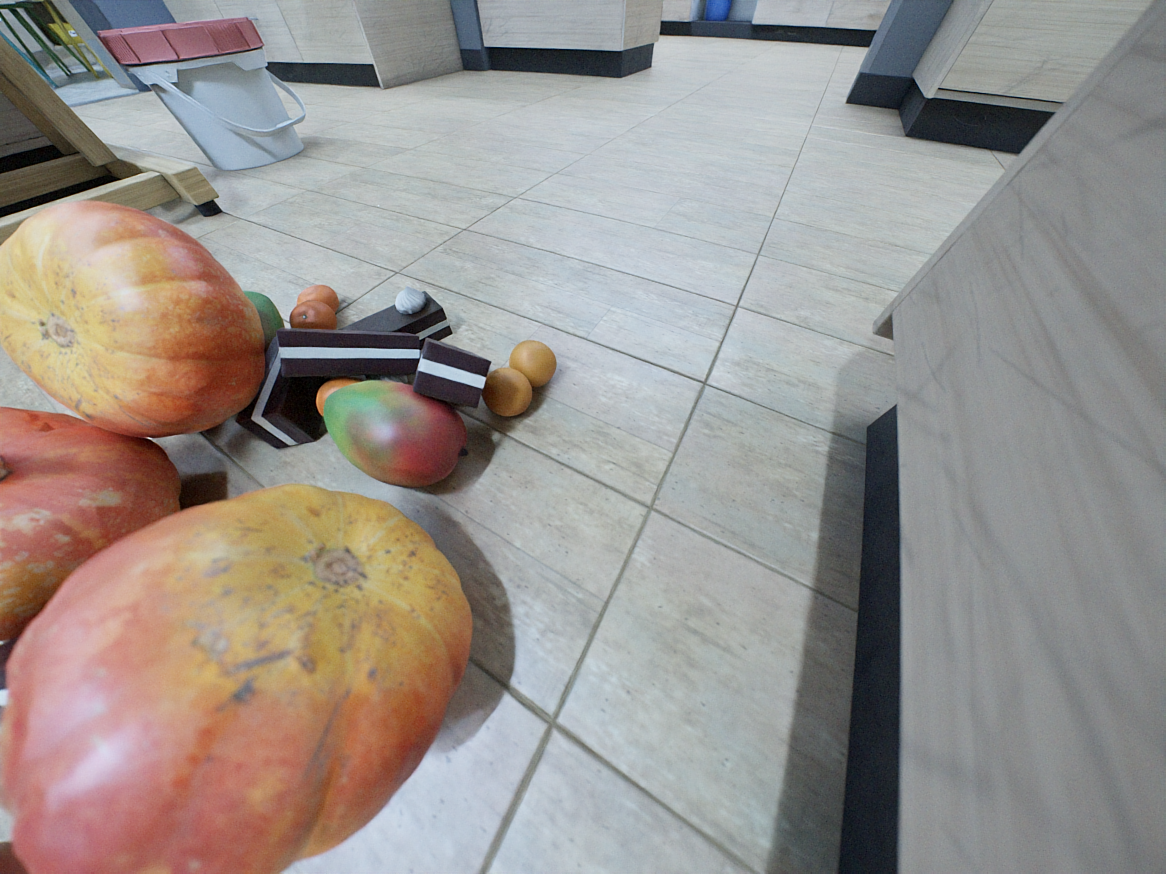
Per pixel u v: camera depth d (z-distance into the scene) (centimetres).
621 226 59.4
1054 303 12.1
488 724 20.3
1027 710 8.1
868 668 20.3
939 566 12.4
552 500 29.1
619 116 109.1
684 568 25.6
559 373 38.0
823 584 24.6
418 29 154.5
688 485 29.7
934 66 88.0
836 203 65.6
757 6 260.7
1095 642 7.5
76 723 8.6
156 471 25.6
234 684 10.2
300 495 18.1
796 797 18.0
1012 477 11.1
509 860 16.9
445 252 55.1
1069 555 8.7
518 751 19.5
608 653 22.4
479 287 48.6
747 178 73.6
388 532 19.5
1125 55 13.1
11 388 38.7
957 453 13.8
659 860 16.8
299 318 39.1
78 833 7.8
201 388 23.6
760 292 46.9
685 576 25.2
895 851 14.3
